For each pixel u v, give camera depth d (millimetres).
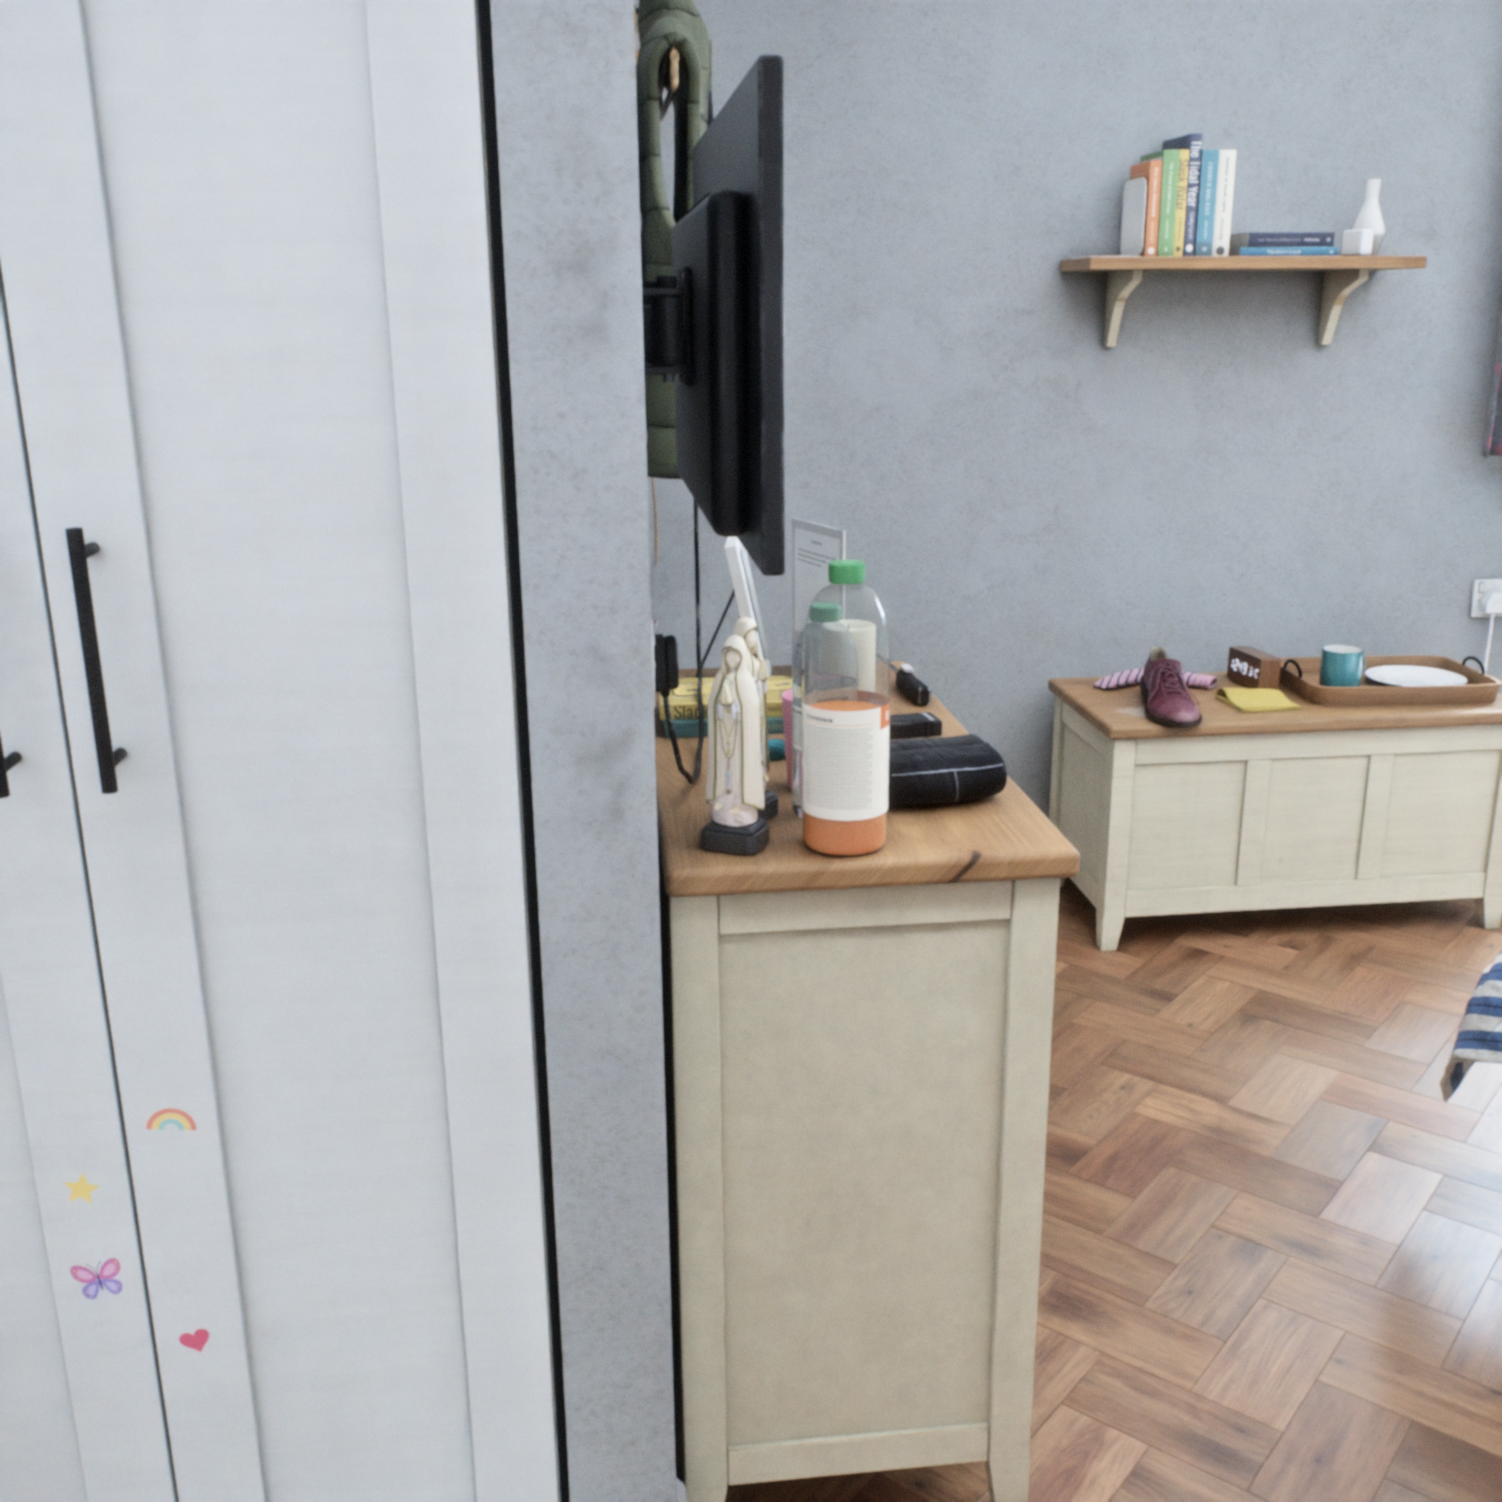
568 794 1218
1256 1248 2096
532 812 1426
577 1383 1377
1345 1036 2701
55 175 1046
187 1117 1256
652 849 1240
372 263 1095
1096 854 3104
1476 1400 1803
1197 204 2951
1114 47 3000
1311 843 3067
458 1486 1403
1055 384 3176
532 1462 1396
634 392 1135
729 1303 1519
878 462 3178
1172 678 3002
